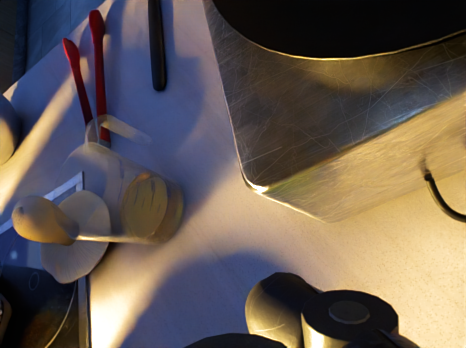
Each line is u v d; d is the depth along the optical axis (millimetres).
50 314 652
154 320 532
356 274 403
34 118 872
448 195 375
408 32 310
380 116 298
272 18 390
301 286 116
